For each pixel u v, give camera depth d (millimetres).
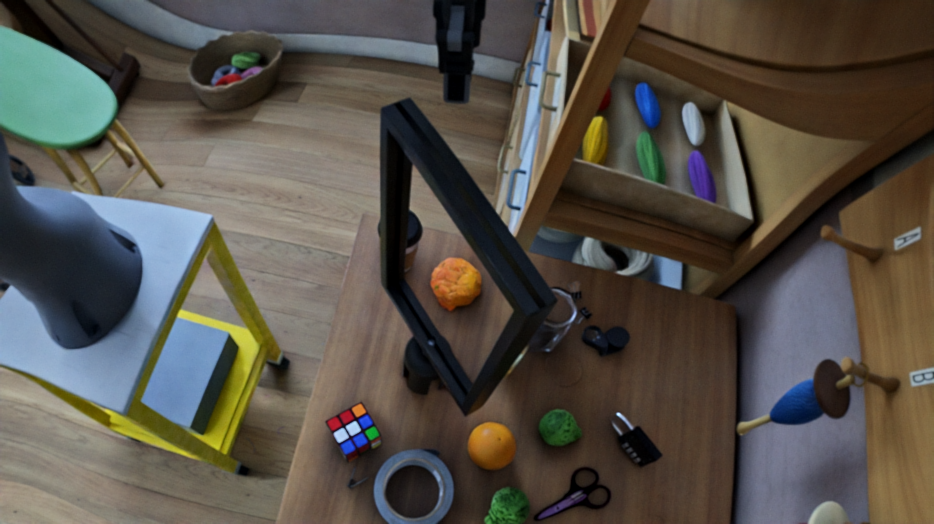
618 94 946
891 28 523
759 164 833
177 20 1834
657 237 872
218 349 1261
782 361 774
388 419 777
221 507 1467
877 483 470
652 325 875
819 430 648
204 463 1494
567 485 783
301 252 1710
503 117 1969
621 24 482
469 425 790
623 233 870
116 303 779
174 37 1901
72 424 1464
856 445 552
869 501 475
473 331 833
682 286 1129
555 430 751
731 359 878
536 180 818
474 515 754
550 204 838
